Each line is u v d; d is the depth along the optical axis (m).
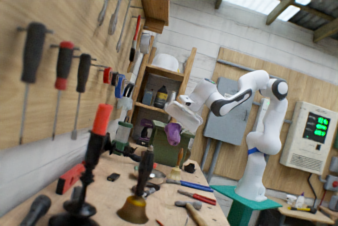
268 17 2.598
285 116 2.648
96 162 0.589
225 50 2.632
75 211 0.566
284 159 2.552
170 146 1.601
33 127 0.578
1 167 0.514
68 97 0.750
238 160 2.655
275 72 2.638
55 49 0.582
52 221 0.573
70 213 0.562
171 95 2.525
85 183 0.586
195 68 2.655
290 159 2.496
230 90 2.522
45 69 0.562
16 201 0.616
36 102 0.562
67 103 0.755
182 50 2.651
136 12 1.323
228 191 1.572
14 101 0.471
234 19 2.646
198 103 1.409
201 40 2.649
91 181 0.589
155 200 0.972
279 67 2.637
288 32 2.650
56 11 0.530
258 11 2.646
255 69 2.637
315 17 2.462
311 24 2.597
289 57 2.656
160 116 2.663
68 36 0.630
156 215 0.838
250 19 2.646
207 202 1.093
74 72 0.741
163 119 2.664
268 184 2.661
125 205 0.765
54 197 0.742
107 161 1.318
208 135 2.530
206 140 2.649
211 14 2.645
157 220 0.787
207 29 2.647
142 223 0.748
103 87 1.117
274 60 2.656
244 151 2.653
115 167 1.255
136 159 1.397
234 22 2.647
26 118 0.535
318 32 2.560
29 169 0.656
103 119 0.584
